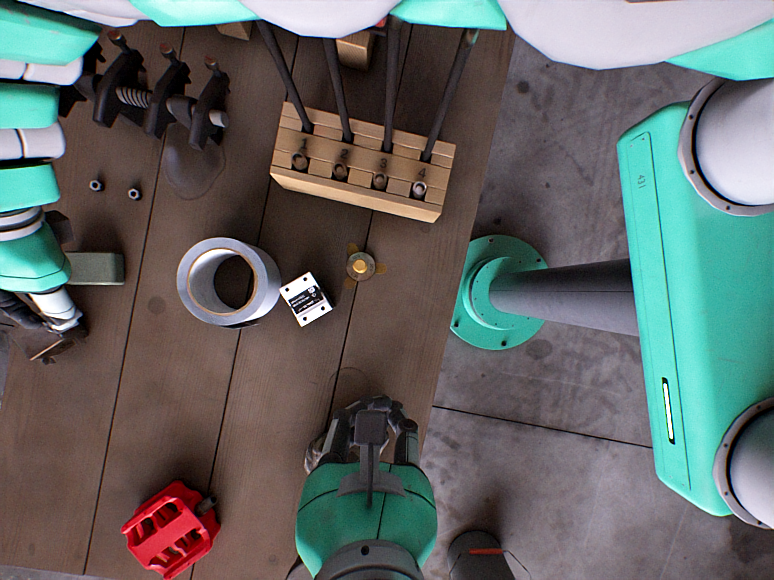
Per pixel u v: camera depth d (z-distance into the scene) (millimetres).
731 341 319
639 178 347
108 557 356
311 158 303
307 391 359
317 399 361
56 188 198
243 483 361
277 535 366
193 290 307
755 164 263
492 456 1218
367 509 142
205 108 280
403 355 364
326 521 141
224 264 346
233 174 342
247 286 349
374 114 347
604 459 1248
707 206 309
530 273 811
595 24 54
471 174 358
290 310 353
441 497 1215
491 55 352
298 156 294
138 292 342
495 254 1129
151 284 343
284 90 340
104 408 347
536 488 1237
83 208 334
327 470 166
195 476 357
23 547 349
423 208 312
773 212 314
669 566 1291
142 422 350
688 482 352
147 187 337
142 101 281
